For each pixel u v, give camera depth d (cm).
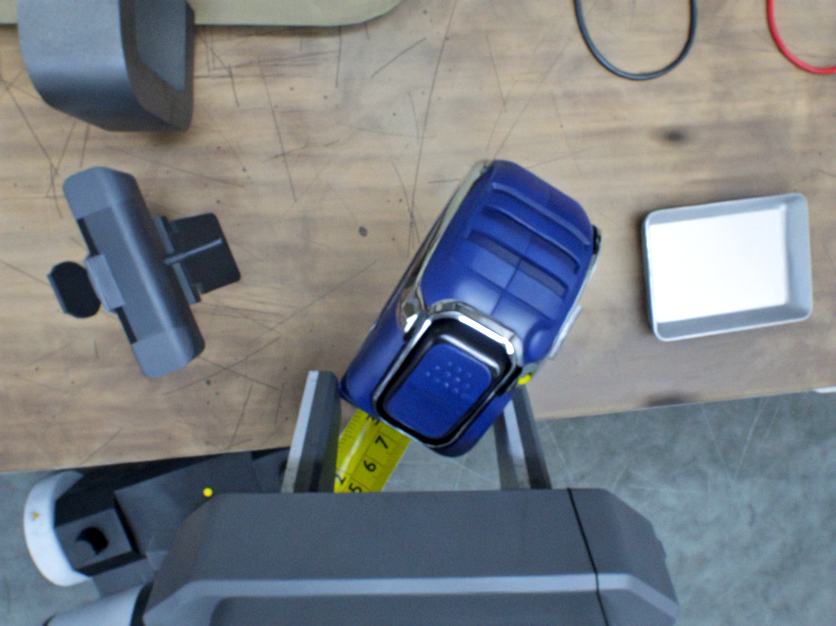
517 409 18.6
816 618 143.0
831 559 141.5
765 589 140.7
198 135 34.0
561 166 36.1
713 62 36.3
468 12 34.6
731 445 135.5
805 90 37.0
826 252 38.4
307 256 35.4
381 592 12.7
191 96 28.7
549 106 35.7
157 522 106.0
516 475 16.3
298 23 31.2
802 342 38.9
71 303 24.3
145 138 33.8
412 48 34.6
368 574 12.9
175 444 35.9
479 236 16.4
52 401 35.0
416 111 35.0
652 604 13.2
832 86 37.2
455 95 35.1
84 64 20.2
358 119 34.8
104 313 34.7
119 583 108.8
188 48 28.2
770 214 37.3
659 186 36.8
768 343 38.7
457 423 17.2
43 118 33.2
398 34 34.4
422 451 128.9
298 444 17.4
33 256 33.9
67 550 103.0
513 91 35.4
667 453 134.2
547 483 16.1
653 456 134.0
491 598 12.7
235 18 30.3
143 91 22.1
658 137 36.5
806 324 38.8
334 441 19.5
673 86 36.2
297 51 34.0
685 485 135.5
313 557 13.2
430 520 13.9
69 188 26.5
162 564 14.5
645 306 37.6
